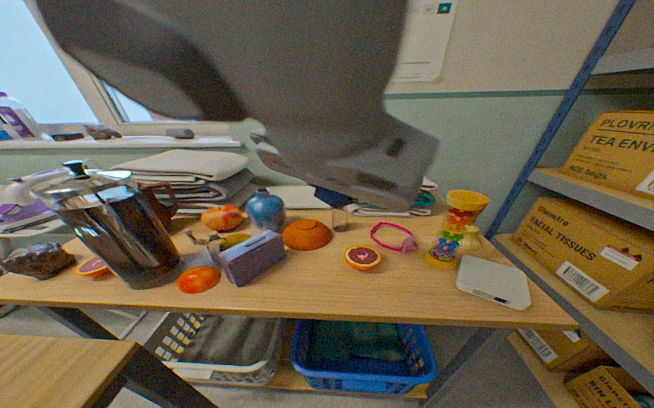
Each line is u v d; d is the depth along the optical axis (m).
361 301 0.359
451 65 0.626
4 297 0.382
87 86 0.866
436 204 0.689
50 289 0.397
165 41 0.082
